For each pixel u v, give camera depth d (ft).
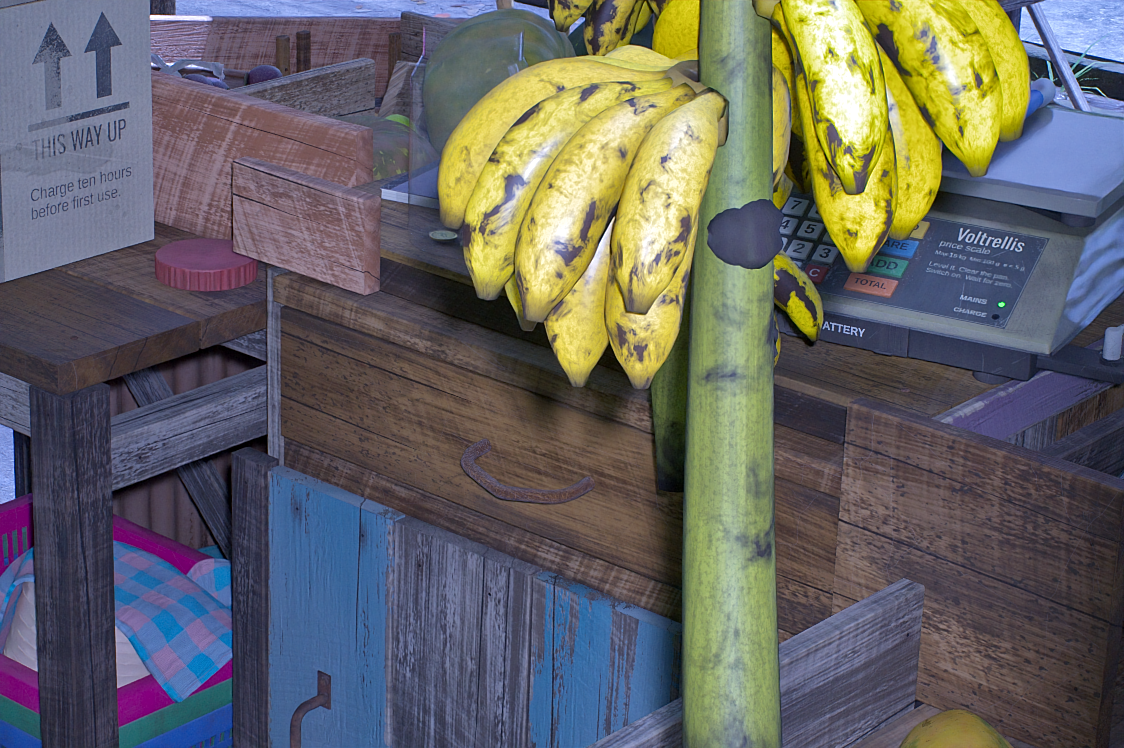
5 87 8.070
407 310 7.678
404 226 7.932
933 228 7.016
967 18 2.979
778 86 3.320
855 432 6.556
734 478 3.248
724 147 3.148
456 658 7.762
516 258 3.008
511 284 3.276
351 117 9.089
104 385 7.772
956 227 7.004
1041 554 6.295
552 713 7.565
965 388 6.888
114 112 8.412
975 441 6.352
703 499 3.271
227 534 11.798
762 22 3.119
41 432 7.771
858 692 6.414
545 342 7.426
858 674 6.393
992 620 6.431
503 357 7.385
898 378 6.936
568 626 7.440
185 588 8.909
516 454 7.448
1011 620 6.396
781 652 6.169
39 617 7.998
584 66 3.160
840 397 6.817
